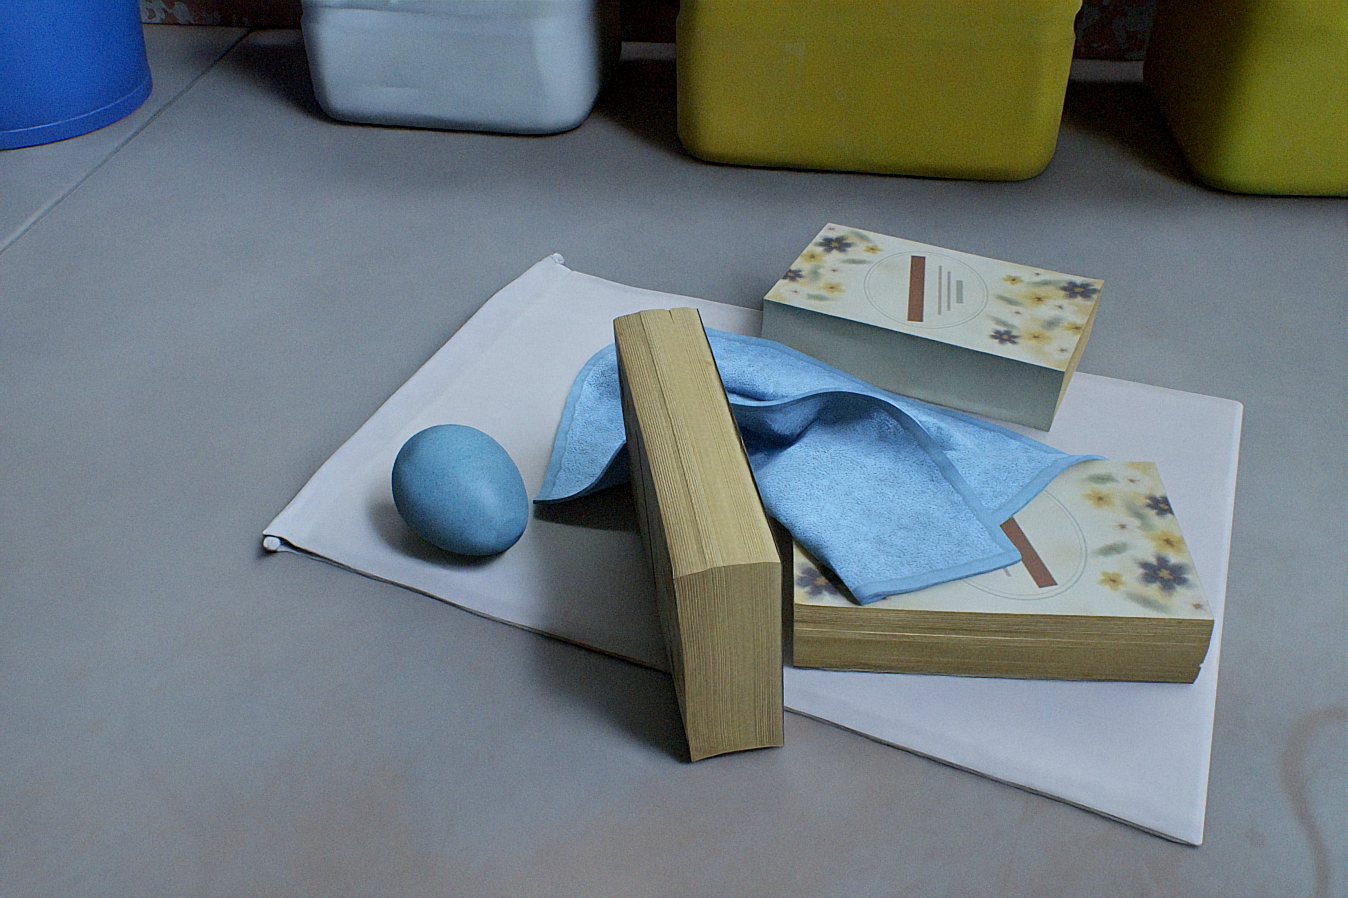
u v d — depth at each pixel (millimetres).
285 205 938
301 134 1039
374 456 674
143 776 526
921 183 957
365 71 1010
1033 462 602
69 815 511
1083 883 482
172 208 936
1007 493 589
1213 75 899
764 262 863
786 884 483
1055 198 935
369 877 487
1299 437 702
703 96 941
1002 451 681
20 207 940
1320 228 894
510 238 894
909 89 911
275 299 831
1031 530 573
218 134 1041
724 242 886
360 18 986
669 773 524
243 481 680
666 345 568
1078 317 721
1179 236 887
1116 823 503
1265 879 482
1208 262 858
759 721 517
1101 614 530
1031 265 857
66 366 770
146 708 555
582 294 819
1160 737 530
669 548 469
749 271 854
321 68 1018
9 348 787
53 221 921
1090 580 546
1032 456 606
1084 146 1006
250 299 831
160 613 601
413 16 977
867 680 558
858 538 561
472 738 540
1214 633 577
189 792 519
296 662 576
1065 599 538
